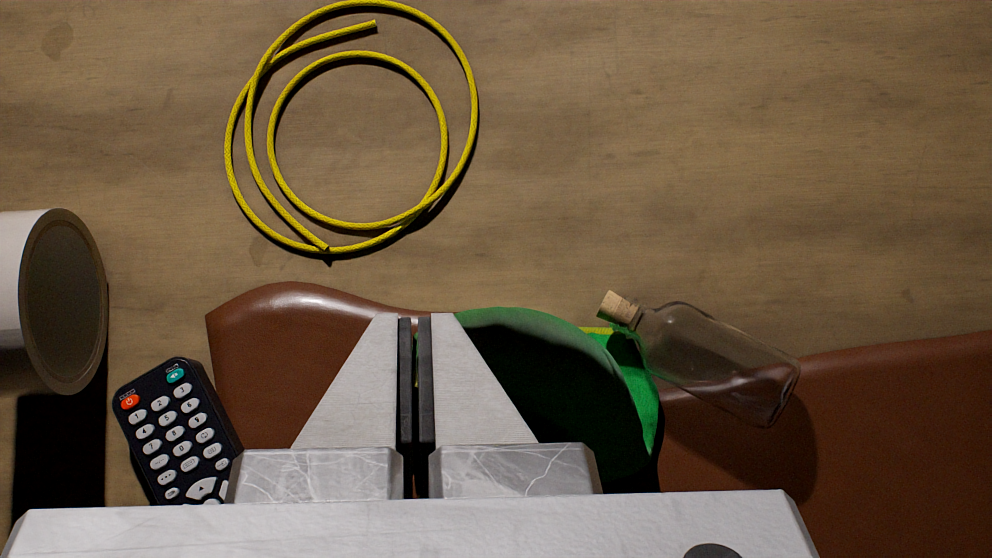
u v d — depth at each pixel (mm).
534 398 303
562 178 563
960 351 528
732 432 530
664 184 558
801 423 528
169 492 525
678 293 547
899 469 520
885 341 534
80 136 589
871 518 517
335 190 572
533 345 227
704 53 569
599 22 577
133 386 538
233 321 561
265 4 595
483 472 116
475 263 558
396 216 560
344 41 587
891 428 524
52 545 95
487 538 97
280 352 556
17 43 603
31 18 605
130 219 578
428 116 575
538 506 101
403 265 561
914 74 557
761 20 570
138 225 577
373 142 575
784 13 569
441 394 136
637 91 568
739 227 550
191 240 573
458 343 147
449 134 572
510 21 581
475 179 566
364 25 583
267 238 570
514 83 574
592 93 570
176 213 577
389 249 563
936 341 530
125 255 575
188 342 563
